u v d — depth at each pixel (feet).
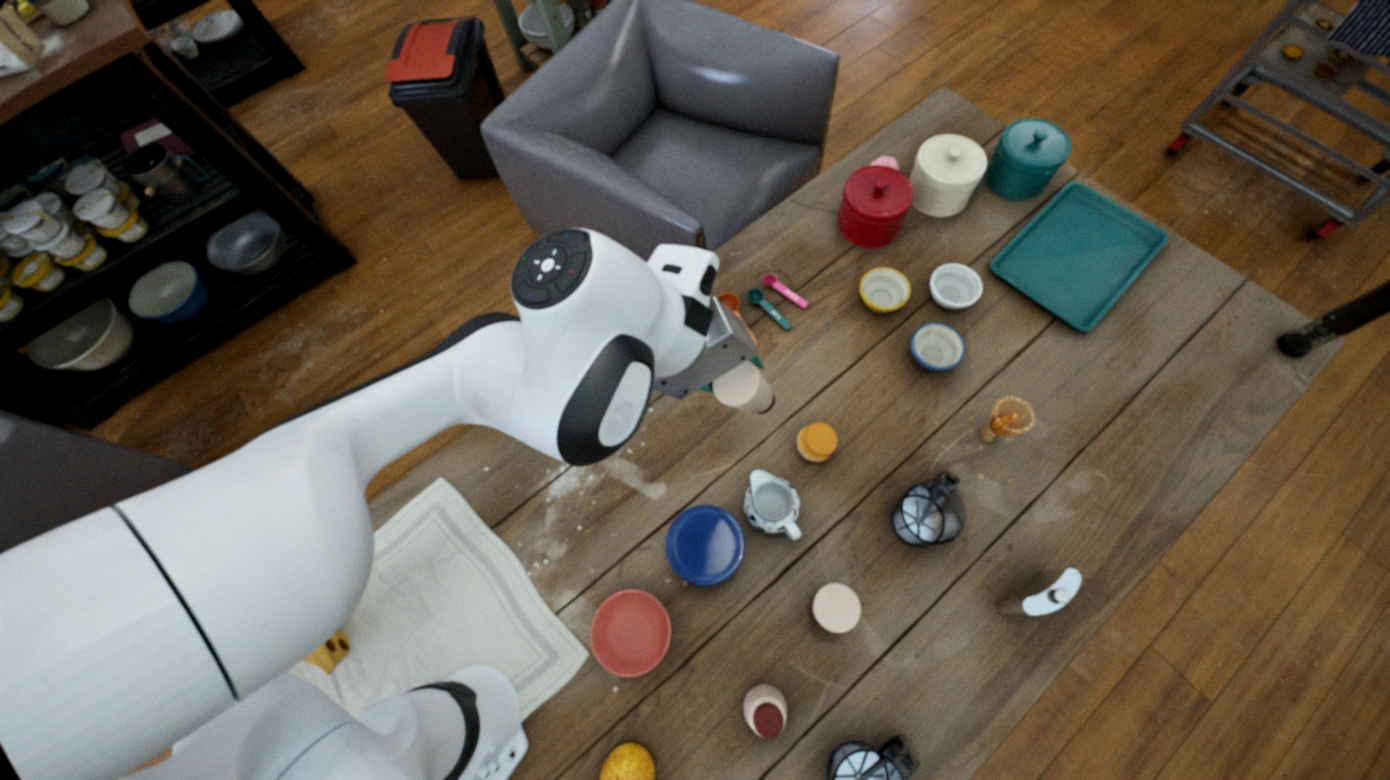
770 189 5.282
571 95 4.899
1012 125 3.527
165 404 6.439
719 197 5.135
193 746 1.377
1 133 4.259
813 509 2.938
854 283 3.484
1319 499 5.241
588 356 1.331
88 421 6.270
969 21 8.270
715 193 5.143
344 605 0.912
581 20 7.840
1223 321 3.227
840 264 3.547
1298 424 5.541
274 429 1.096
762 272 3.558
